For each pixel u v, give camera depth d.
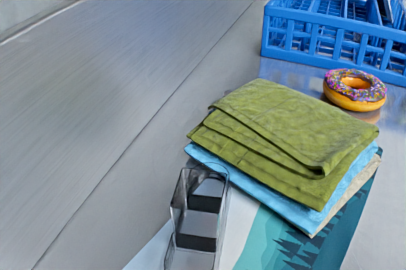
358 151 0.340
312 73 0.578
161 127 0.460
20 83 0.237
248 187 0.350
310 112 0.400
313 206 0.305
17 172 0.253
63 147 0.304
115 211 0.348
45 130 0.276
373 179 0.374
